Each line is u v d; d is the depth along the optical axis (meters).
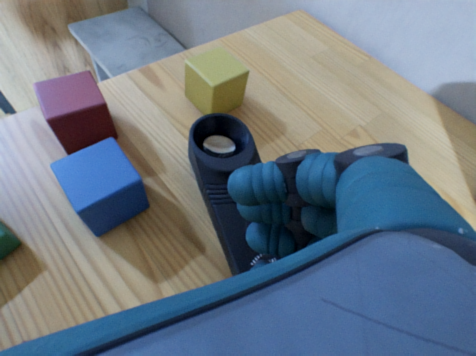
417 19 0.289
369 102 0.291
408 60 0.315
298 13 0.370
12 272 0.164
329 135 0.258
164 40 0.659
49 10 0.664
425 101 0.305
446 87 0.300
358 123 0.272
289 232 0.102
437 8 0.273
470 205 0.236
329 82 0.300
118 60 0.601
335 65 0.318
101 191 0.156
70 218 0.186
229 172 0.176
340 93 0.292
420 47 0.300
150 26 0.681
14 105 0.766
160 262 0.178
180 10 0.601
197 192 0.208
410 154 0.259
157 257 0.180
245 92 0.273
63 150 0.212
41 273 0.166
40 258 0.170
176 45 0.654
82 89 0.194
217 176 0.176
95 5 0.721
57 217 0.185
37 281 0.164
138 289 0.168
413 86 0.317
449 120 0.293
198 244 0.188
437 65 0.296
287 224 0.094
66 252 0.174
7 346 0.146
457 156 0.266
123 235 0.184
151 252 0.181
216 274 0.179
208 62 0.227
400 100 0.300
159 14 0.676
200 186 0.187
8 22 0.630
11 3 0.610
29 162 0.203
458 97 0.297
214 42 0.310
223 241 0.166
